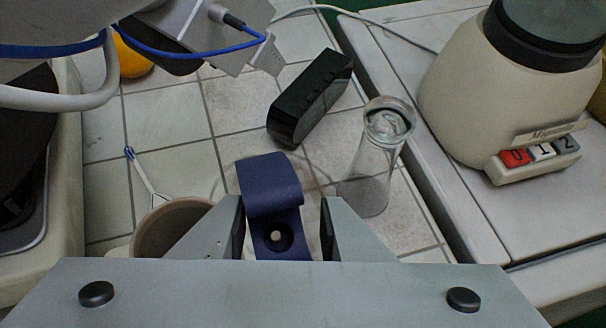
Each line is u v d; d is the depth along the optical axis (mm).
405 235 476
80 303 76
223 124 559
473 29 460
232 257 150
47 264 370
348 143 548
